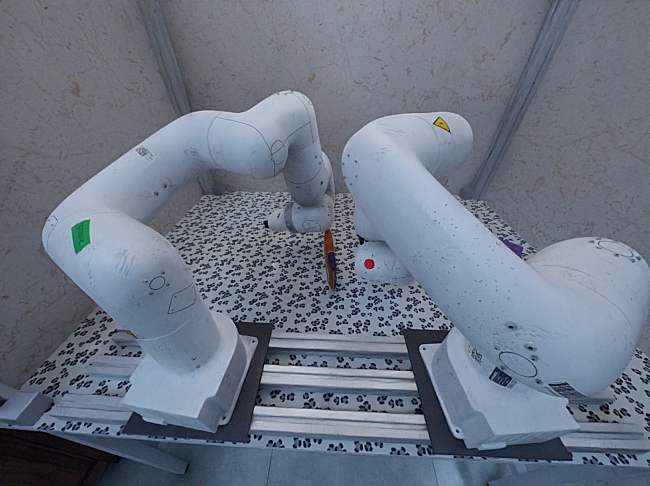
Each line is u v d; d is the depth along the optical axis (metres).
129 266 0.188
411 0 0.591
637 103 0.440
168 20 0.638
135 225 0.221
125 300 0.194
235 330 0.348
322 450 0.322
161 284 0.209
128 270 0.188
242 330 0.428
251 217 0.807
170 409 0.268
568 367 0.130
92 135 0.492
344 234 0.725
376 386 0.358
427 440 0.306
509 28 0.614
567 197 0.572
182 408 0.269
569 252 0.184
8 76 0.358
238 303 0.519
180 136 0.304
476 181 0.877
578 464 0.309
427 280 0.185
